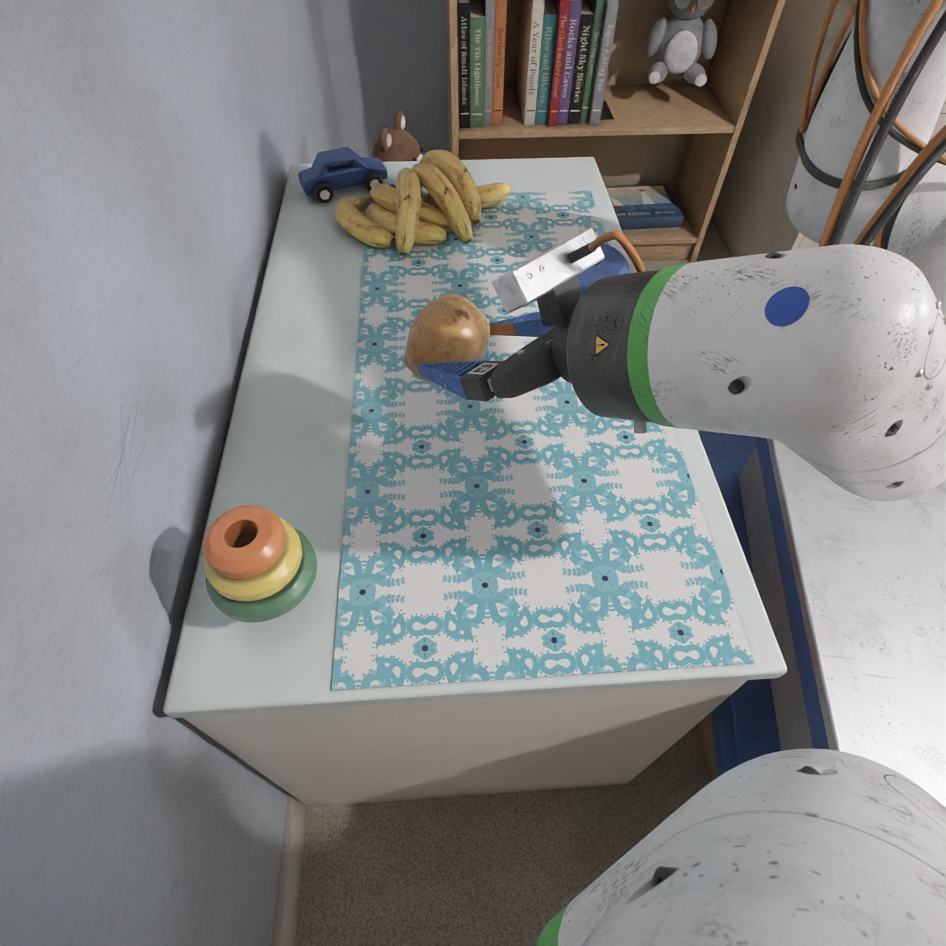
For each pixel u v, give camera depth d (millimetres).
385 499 676
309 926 942
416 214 923
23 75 422
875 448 327
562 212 1035
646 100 1753
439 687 554
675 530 655
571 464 708
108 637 492
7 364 393
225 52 847
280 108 1145
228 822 724
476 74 1538
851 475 373
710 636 584
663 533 653
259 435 733
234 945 724
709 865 126
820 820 147
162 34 647
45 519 422
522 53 1621
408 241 922
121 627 512
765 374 303
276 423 745
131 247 560
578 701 627
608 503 676
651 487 689
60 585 435
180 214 671
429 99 1839
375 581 616
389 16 1664
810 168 697
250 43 970
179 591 624
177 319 650
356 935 936
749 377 310
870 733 548
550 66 1544
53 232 446
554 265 421
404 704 595
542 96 1599
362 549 638
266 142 1036
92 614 472
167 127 649
